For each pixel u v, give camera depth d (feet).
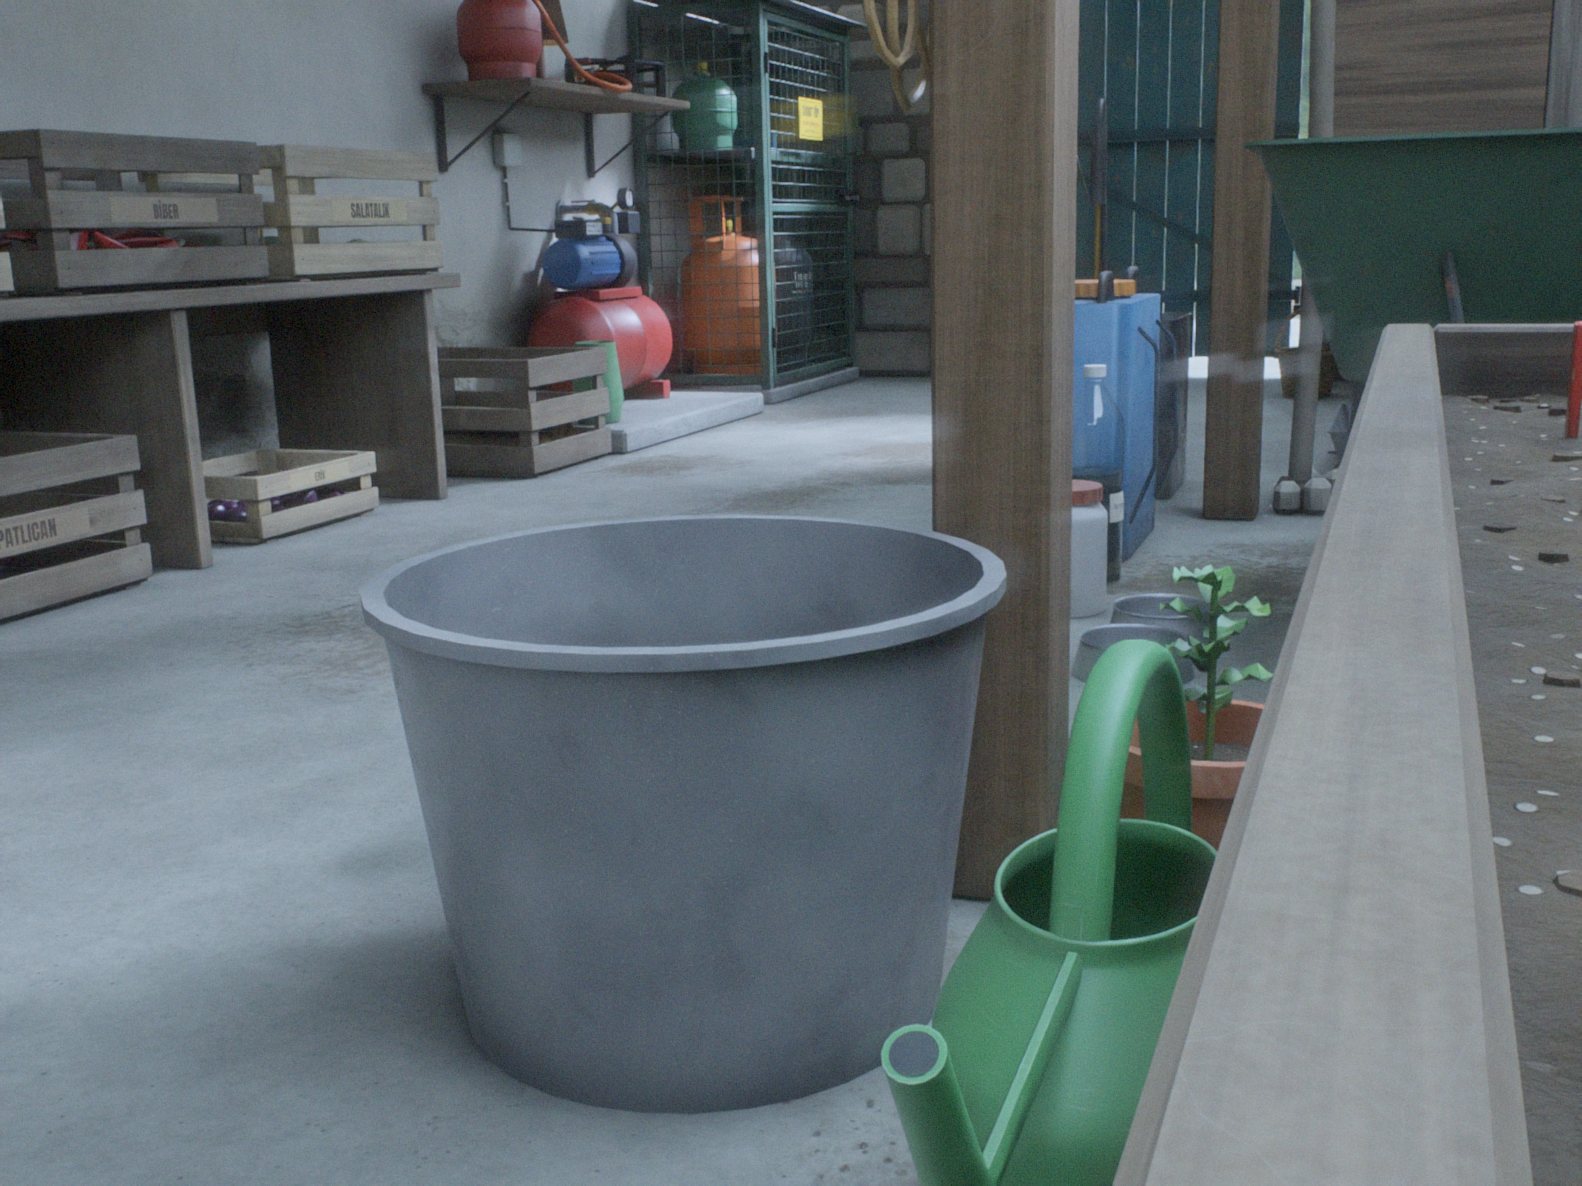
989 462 3.796
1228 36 8.561
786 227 17.563
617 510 9.961
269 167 8.992
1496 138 4.562
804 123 16.199
